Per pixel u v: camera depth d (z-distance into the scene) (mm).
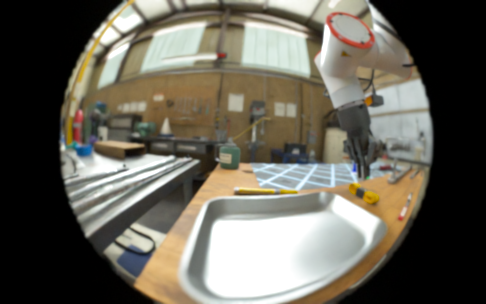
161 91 2118
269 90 2296
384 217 89
